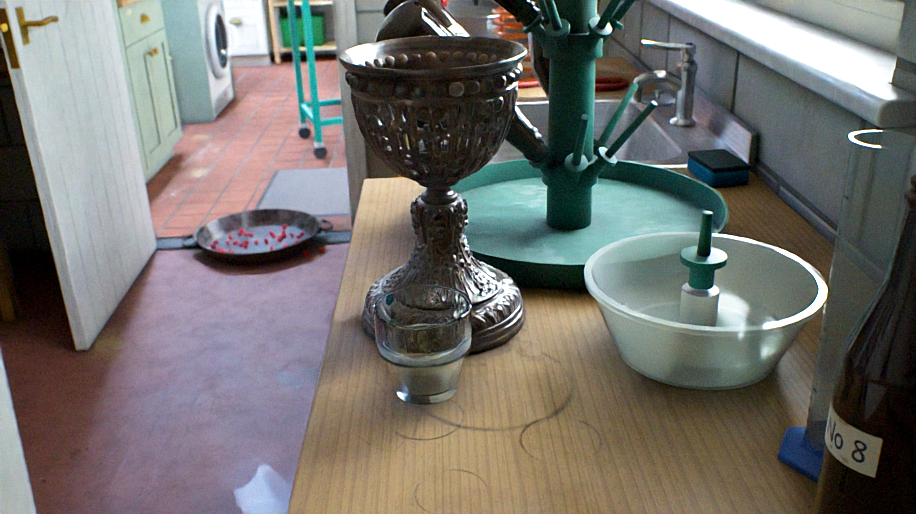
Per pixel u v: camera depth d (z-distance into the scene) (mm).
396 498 636
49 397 2458
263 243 3476
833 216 1095
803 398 742
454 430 713
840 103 968
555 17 963
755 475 649
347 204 3866
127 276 3087
